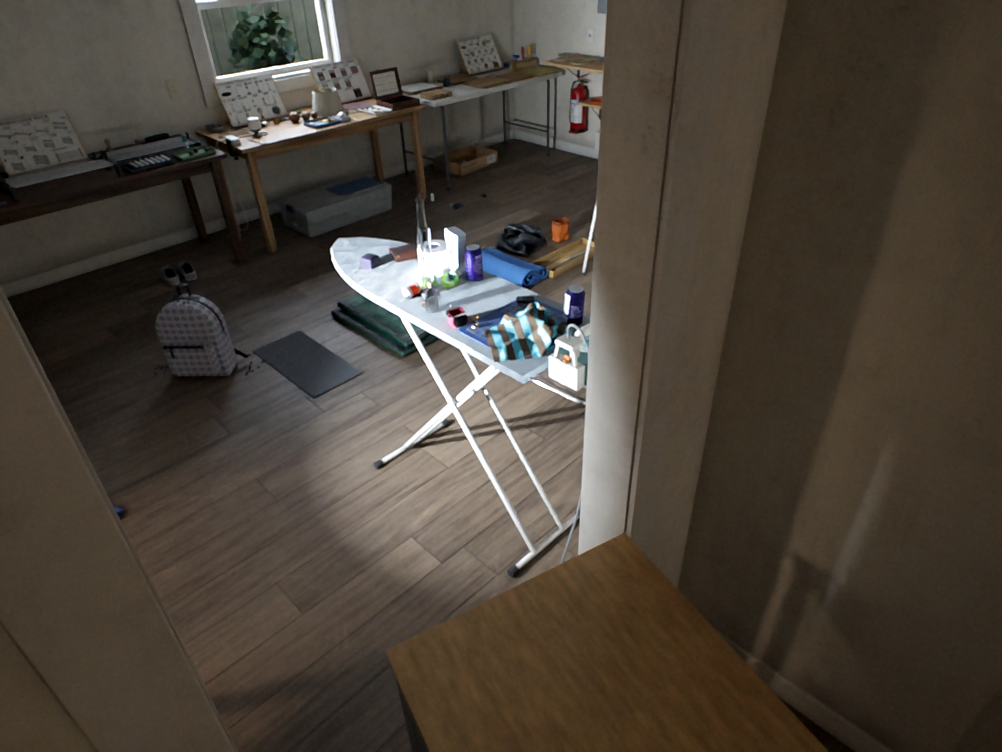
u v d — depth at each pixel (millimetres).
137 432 3047
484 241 4724
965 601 1412
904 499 1414
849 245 1274
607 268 1269
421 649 1324
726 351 1582
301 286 4218
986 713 1490
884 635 1600
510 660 1300
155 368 3476
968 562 1371
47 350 3659
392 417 3090
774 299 1435
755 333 1504
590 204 5266
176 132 4544
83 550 604
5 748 643
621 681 1258
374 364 3460
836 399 1430
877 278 1263
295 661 2086
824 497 1557
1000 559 1321
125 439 3008
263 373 3418
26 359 511
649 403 1365
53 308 4060
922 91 1088
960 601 1421
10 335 497
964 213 1117
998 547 1313
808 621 1757
